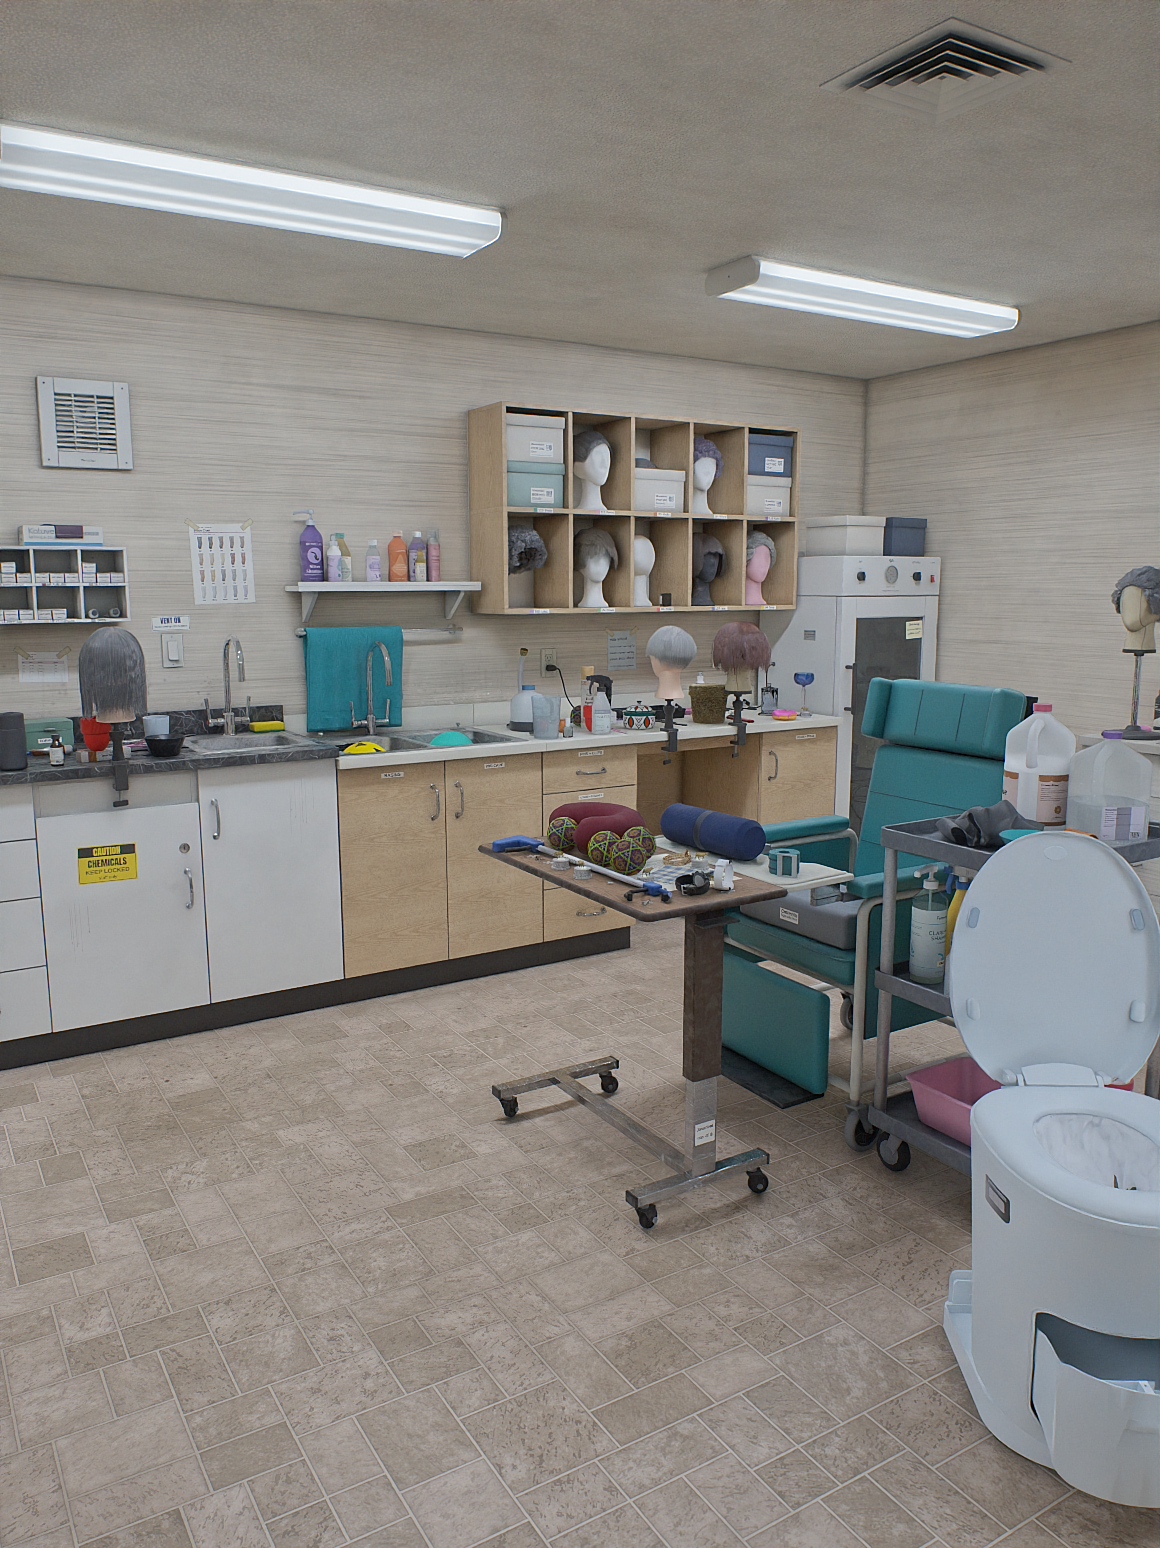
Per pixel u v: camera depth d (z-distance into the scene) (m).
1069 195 2.874
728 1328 2.214
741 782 4.851
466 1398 2.024
